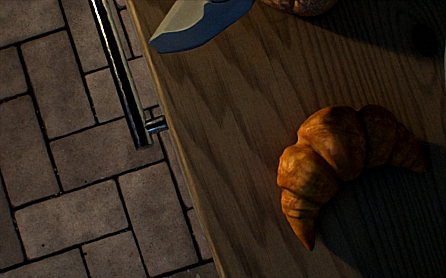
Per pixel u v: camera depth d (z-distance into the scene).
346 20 0.760
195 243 1.638
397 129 0.713
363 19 0.761
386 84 0.751
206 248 1.634
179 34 0.640
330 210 0.729
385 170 0.737
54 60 1.690
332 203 0.730
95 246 1.626
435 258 0.725
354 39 0.757
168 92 0.742
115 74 0.966
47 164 1.652
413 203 0.733
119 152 1.661
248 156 0.735
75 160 1.655
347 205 0.730
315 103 0.745
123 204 1.648
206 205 0.725
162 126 0.958
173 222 1.640
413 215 0.731
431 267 0.723
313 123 0.698
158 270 1.622
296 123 0.741
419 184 0.736
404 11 0.764
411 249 0.725
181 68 0.746
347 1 0.764
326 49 0.755
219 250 0.719
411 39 0.760
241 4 0.598
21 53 1.694
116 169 1.655
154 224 1.638
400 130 0.714
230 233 0.722
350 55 0.755
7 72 1.681
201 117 0.739
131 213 1.641
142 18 0.753
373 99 0.748
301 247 0.722
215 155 0.734
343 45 0.756
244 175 0.731
